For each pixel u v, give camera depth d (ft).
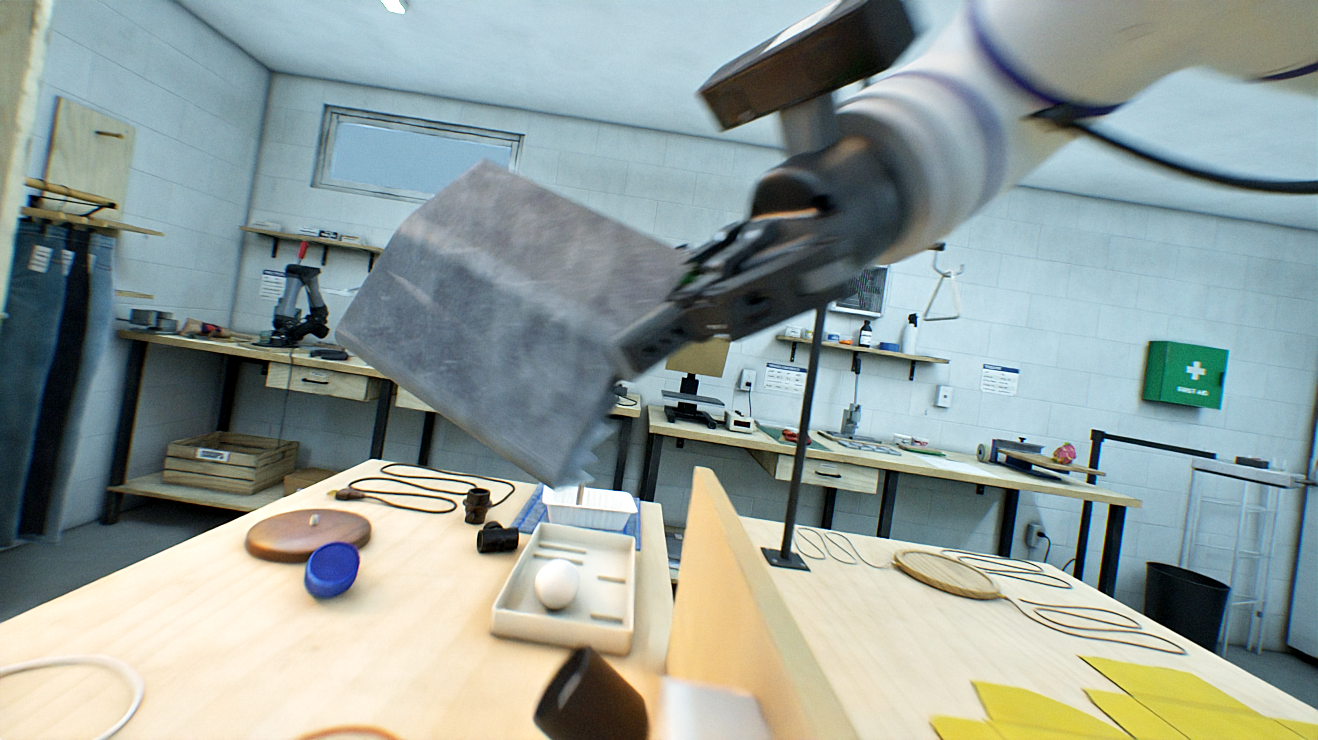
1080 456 9.520
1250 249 9.566
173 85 7.807
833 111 0.847
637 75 7.734
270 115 9.621
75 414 5.698
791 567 2.832
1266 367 9.537
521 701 1.533
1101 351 9.545
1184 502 9.507
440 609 1.940
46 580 6.069
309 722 1.343
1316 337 9.543
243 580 1.931
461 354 0.812
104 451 7.614
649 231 9.584
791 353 9.529
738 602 0.996
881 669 1.994
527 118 9.614
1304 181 0.772
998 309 9.557
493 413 0.779
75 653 1.454
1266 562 9.491
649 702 1.613
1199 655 2.544
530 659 1.732
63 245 5.325
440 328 0.830
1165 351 9.222
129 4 7.023
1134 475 9.514
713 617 1.191
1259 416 9.526
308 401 9.551
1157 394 9.246
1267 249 9.565
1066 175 8.866
